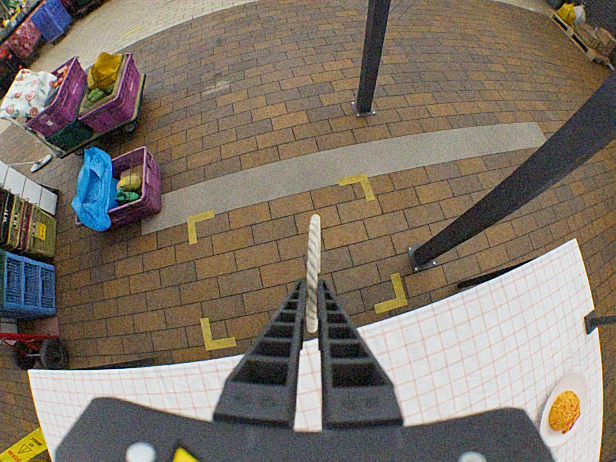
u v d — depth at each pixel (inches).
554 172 16.89
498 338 20.64
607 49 69.53
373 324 22.22
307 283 6.04
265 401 2.34
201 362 22.08
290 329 4.06
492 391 19.15
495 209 27.16
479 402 19.01
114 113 61.41
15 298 45.97
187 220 62.87
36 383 21.30
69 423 19.86
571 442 15.00
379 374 2.82
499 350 20.28
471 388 19.56
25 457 31.14
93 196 55.39
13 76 102.43
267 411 2.24
